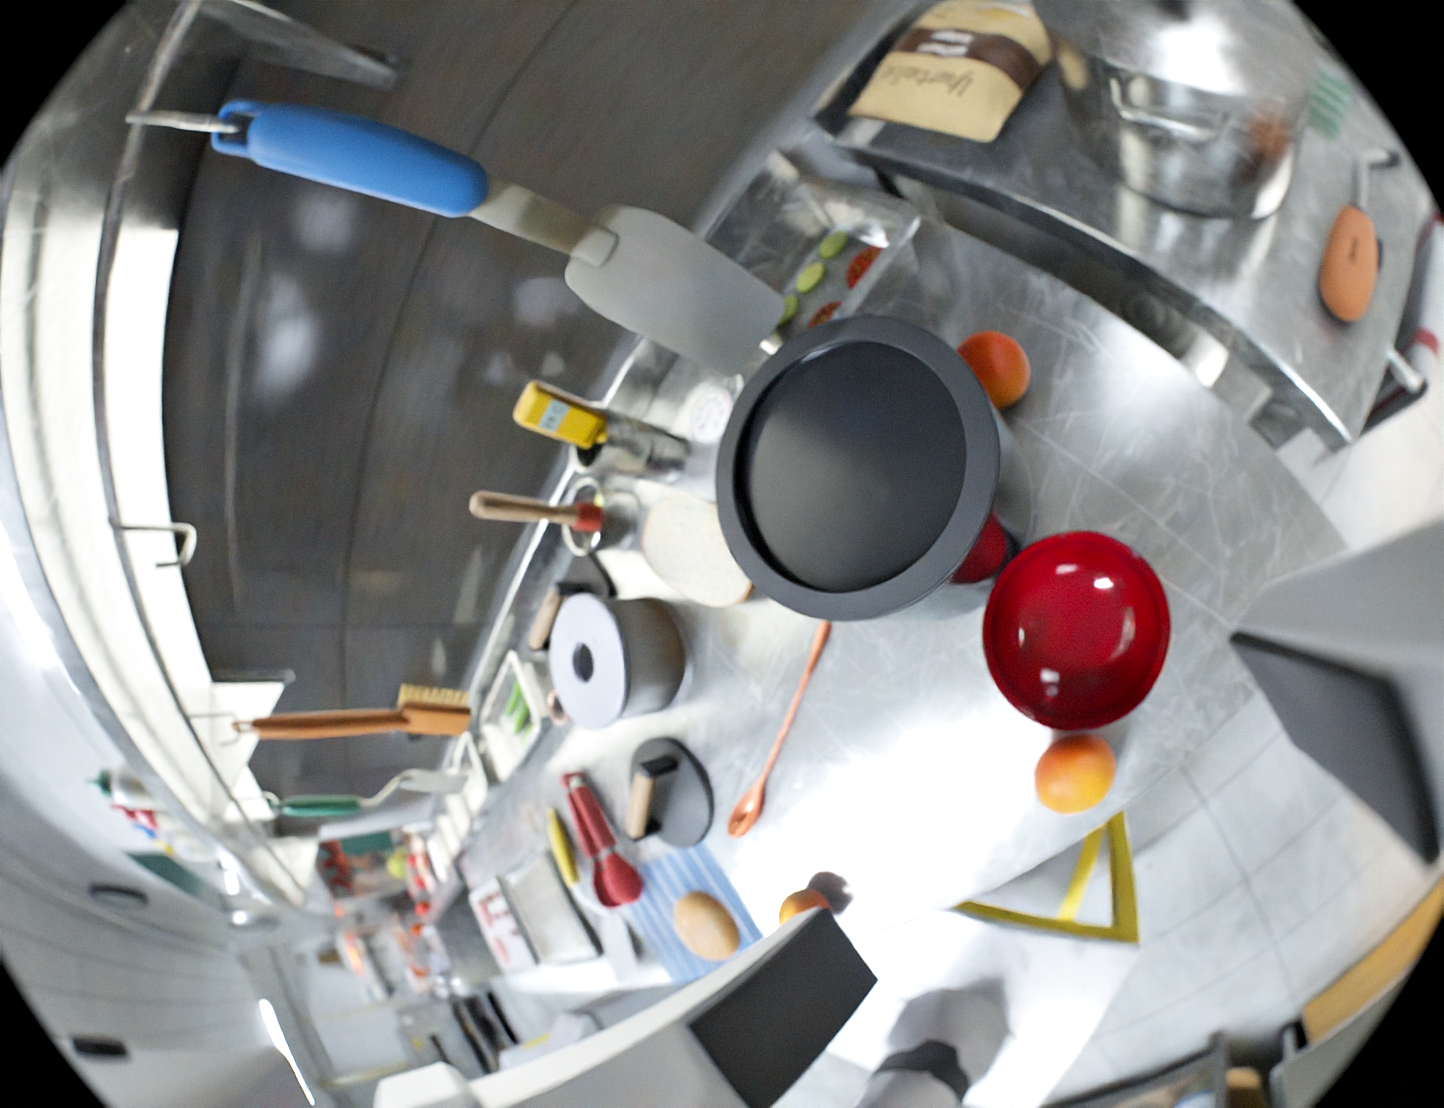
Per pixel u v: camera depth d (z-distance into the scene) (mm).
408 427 431
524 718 760
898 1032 348
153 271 127
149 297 136
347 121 92
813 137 389
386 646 641
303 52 106
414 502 503
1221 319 166
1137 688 184
